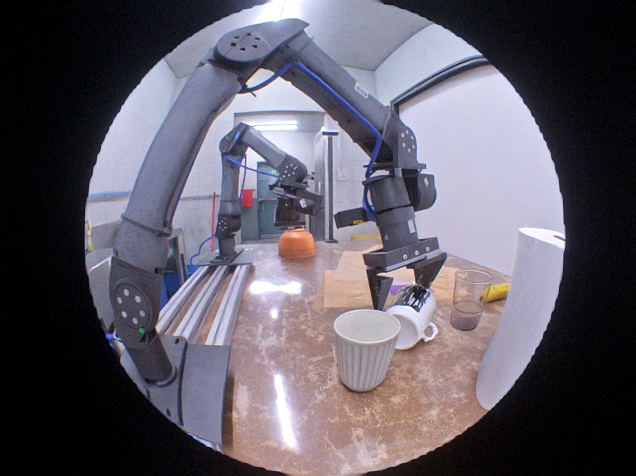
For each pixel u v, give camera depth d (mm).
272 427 174
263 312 460
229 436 142
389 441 146
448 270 693
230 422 168
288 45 186
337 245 1137
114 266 127
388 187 315
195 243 2429
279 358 311
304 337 373
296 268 772
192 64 1735
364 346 209
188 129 156
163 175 151
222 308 401
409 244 313
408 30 1340
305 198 636
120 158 1214
